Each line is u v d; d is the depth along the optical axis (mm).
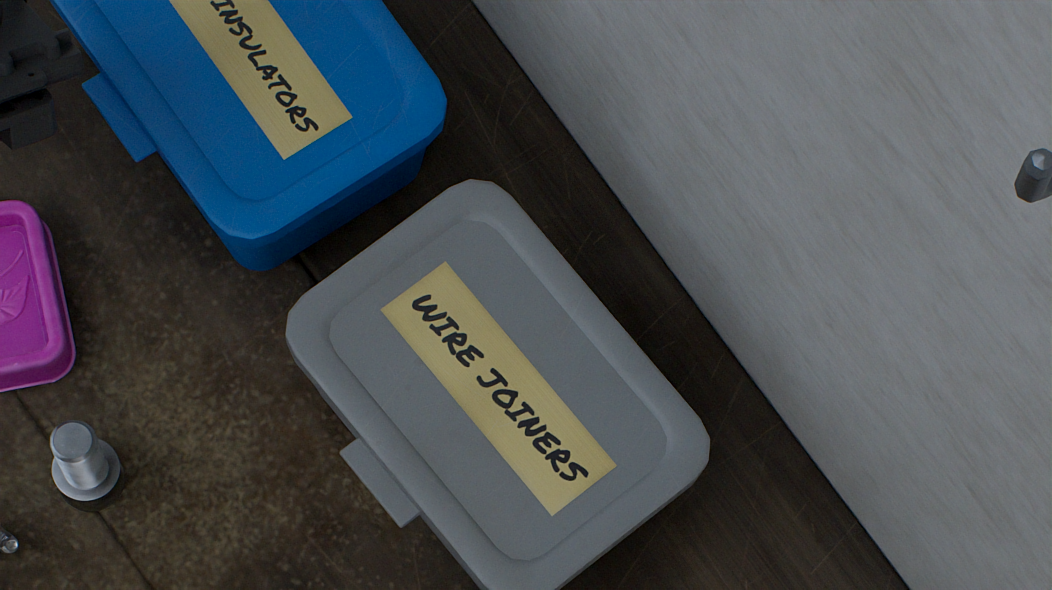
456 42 1144
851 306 955
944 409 934
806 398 1067
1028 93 730
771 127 919
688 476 1021
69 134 1120
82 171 1116
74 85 1126
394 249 1037
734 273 1053
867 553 1097
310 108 1053
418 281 1037
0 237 1096
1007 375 863
